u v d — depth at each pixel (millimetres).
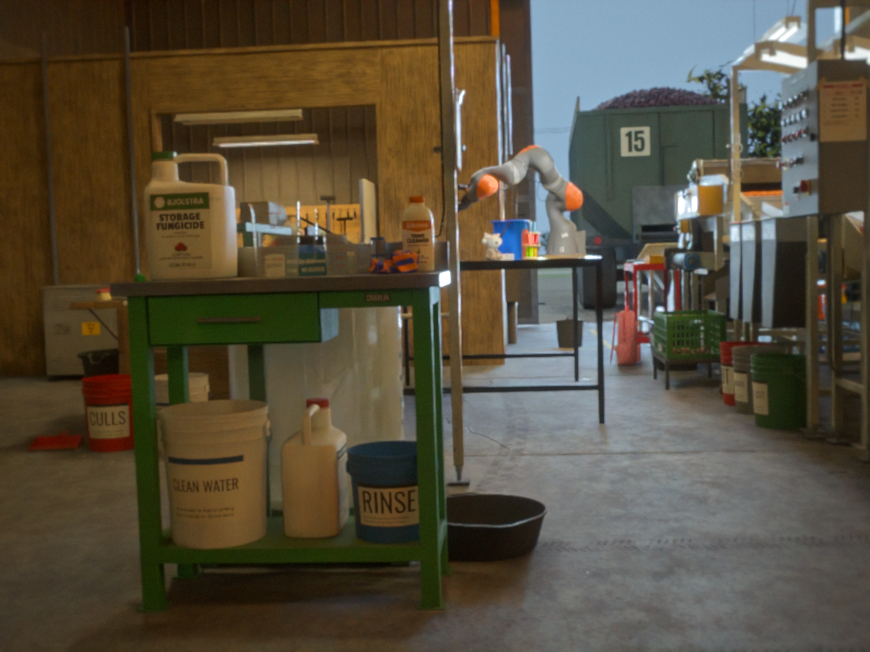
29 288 8999
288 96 8724
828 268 4751
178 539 2805
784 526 3437
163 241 2850
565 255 6494
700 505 3755
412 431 5537
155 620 2707
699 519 3561
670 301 9980
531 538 3185
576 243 6561
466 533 3109
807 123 4410
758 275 5645
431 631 2566
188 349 5452
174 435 2760
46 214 8944
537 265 5578
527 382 7504
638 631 2522
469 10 12792
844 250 4932
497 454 4849
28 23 10463
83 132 8872
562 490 4063
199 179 13195
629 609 2679
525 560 3138
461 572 3038
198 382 5189
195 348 5449
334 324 2917
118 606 2828
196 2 13045
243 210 3352
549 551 3225
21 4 10321
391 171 8704
